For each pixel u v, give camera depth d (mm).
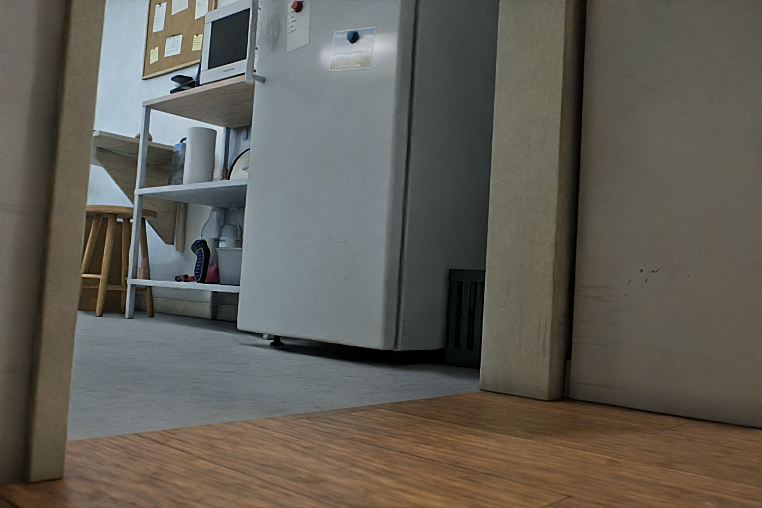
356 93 1709
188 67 3424
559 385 1267
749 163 1091
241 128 3089
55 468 575
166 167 3382
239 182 2333
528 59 1295
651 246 1183
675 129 1173
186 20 3453
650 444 883
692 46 1166
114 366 1314
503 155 1313
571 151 1297
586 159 1276
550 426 970
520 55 1307
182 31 3468
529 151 1277
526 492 631
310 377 1337
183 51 3445
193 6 3422
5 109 555
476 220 1869
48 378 570
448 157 1772
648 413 1139
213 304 3048
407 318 1653
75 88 586
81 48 589
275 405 1004
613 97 1252
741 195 1095
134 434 763
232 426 840
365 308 1627
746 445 911
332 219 1726
